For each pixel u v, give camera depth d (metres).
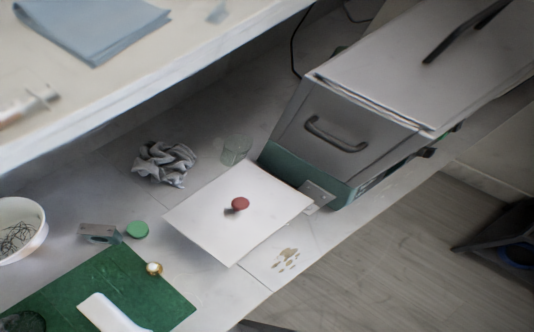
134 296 0.527
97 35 0.326
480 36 0.420
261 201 0.505
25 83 0.309
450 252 1.431
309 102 0.438
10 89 0.305
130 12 0.342
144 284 0.536
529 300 1.338
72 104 0.297
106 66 0.319
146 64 0.319
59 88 0.306
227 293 0.531
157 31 0.340
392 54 0.412
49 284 0.540
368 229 1.486
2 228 0.581
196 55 0.320
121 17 0.339
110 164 0.659
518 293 1.351
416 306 1.329
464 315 1.313
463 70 0.396
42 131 0.272
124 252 0.564
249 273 0.549
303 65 0.776
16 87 0.306
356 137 0.427
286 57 0.790
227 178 0.526
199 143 0.681
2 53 0.326
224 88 0.751
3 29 0.341
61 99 0.300
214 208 0.500
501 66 0.397
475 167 1.513
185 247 0.571
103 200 0.620
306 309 1.324
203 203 0.505
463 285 1.366
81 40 0.323
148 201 0.617
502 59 0.402
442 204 1.538
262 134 0.689
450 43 0.375
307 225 0.588
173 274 0.548
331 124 0.439
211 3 0.357
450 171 1.591
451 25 0.431
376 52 0.414
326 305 1.331
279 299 1.343
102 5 0.347
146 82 0.304
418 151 0.564
